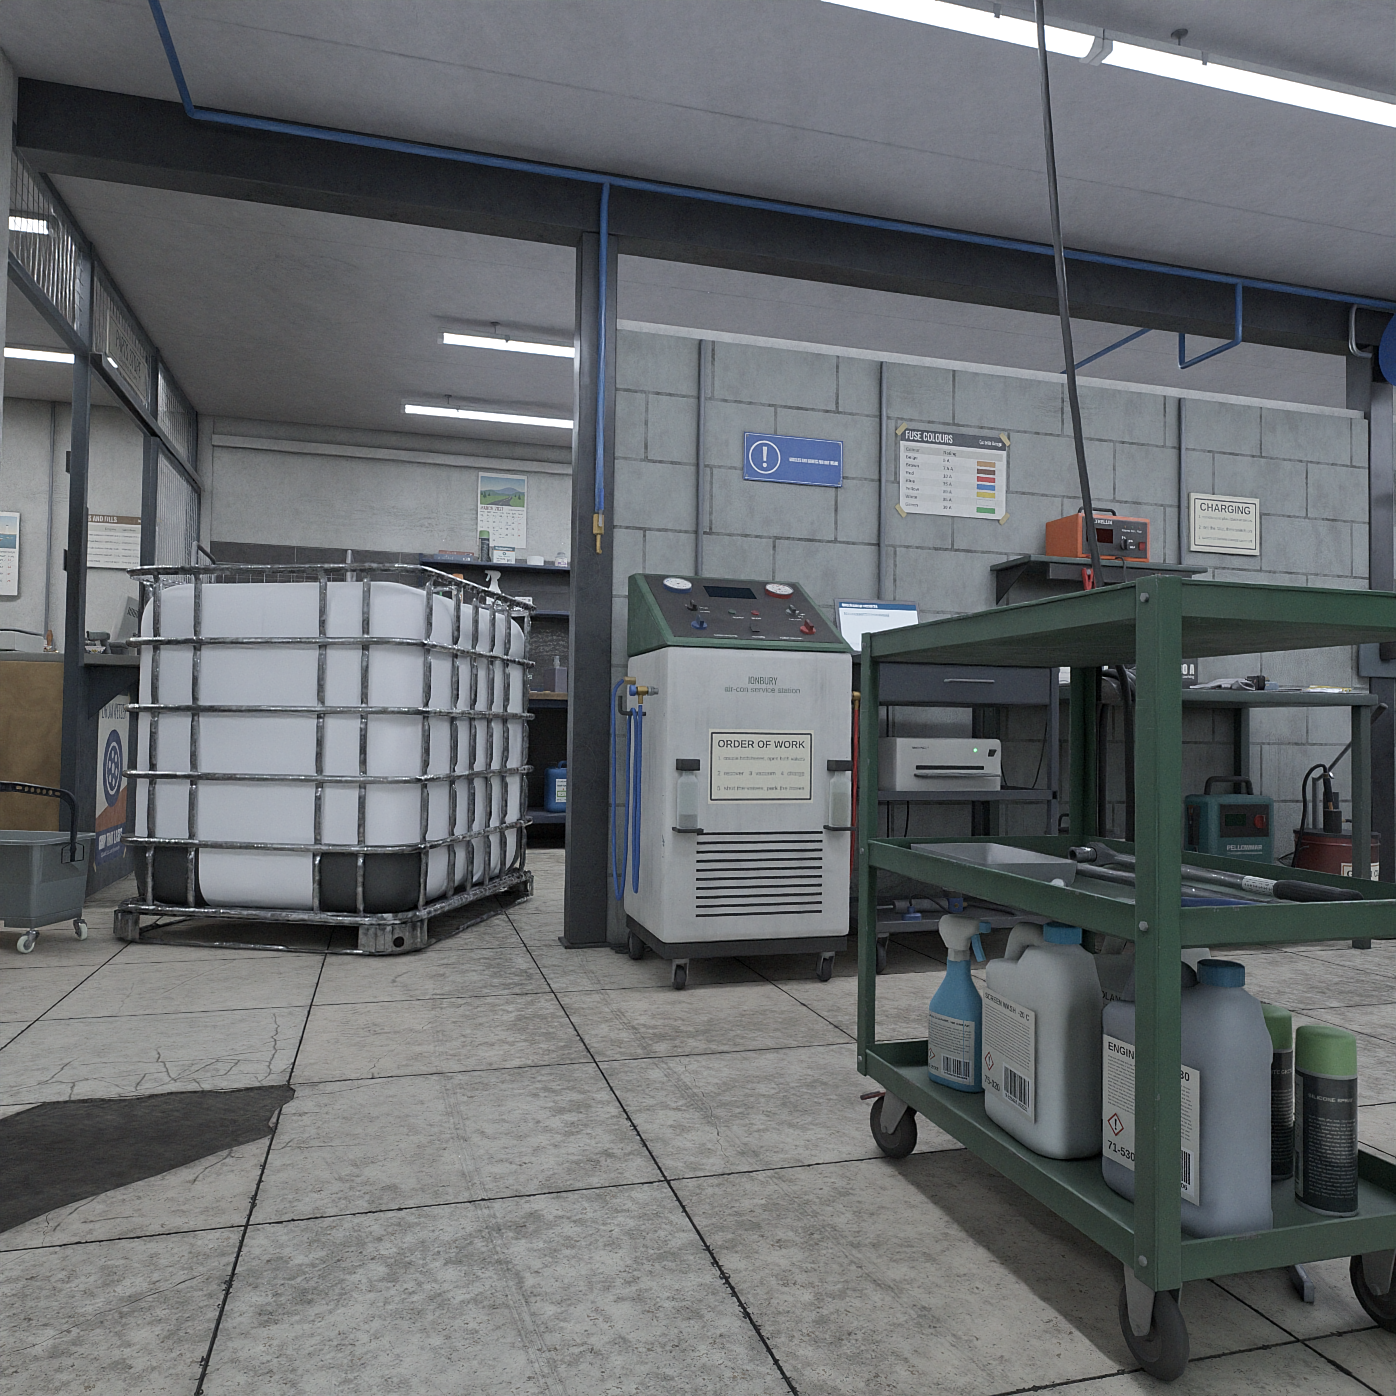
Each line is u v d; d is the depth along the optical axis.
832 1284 1.331
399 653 3.252
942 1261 1.393
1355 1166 1.248
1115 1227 1.141
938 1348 1.195
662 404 3.485
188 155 3.084
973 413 3.807
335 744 3.244
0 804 3.893
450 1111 1.911
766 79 2.934
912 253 3.731
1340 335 4.257
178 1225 1.462
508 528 6.662
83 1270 1.338
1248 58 2.813
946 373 3.780
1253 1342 1.216
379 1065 2.164
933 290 3.836
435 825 3.429
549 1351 1.179
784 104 3.050
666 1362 1.161
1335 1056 1.247
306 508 6.341
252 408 6.059
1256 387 5.446
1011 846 1.783
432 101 3.060
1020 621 1.339
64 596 5.965
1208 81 2.737
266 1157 1.706
